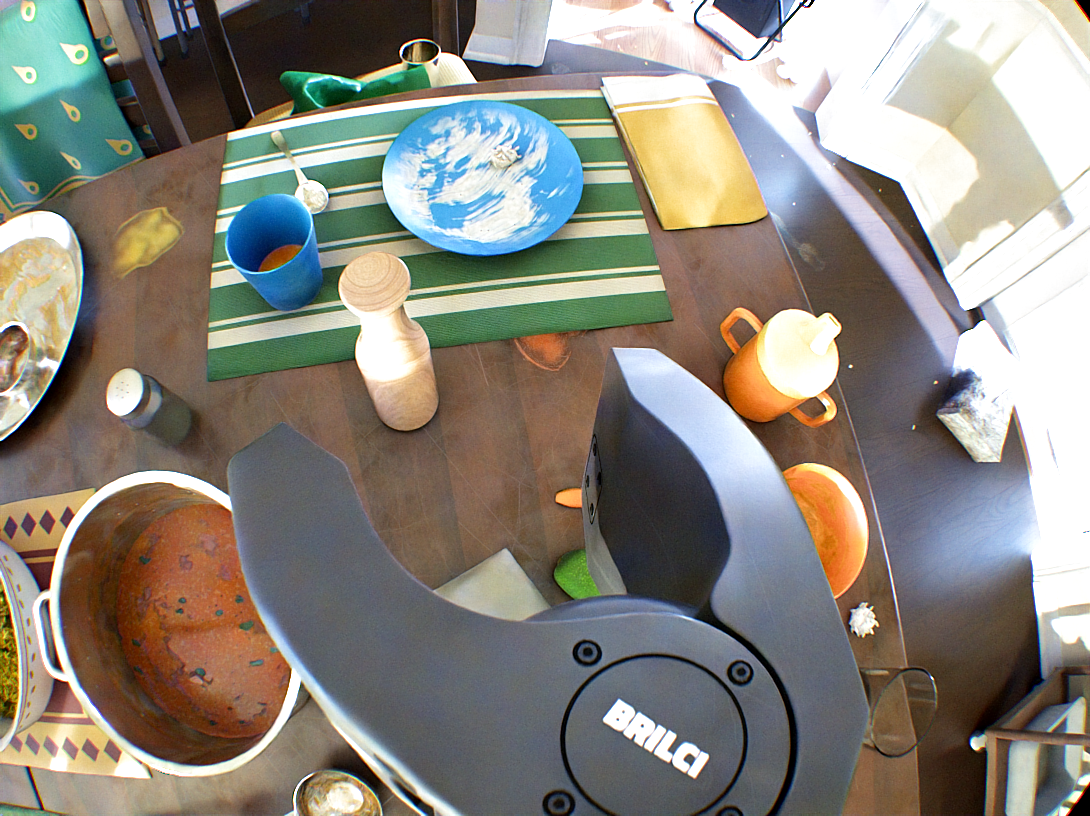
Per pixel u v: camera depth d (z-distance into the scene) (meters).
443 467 0.487
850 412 1.388
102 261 0.507
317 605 0.087
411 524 0.471
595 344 0.531
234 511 0.107
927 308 1.522
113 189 0.532
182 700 0.368
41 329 0.475
